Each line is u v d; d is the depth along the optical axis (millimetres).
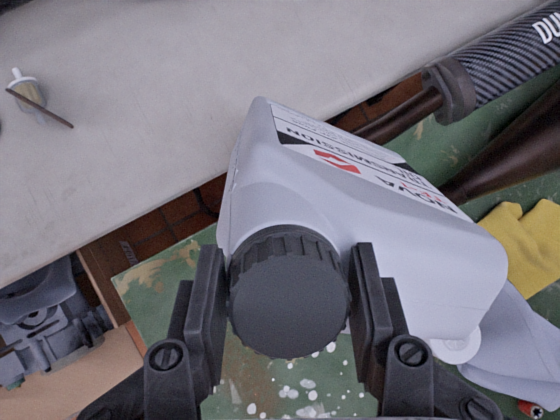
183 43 467
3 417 814
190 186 462
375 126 417
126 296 496
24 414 819
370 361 138
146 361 124
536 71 431
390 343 129
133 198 448
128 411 118
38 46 455
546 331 528
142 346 1161
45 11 459
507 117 552
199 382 132
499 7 499
